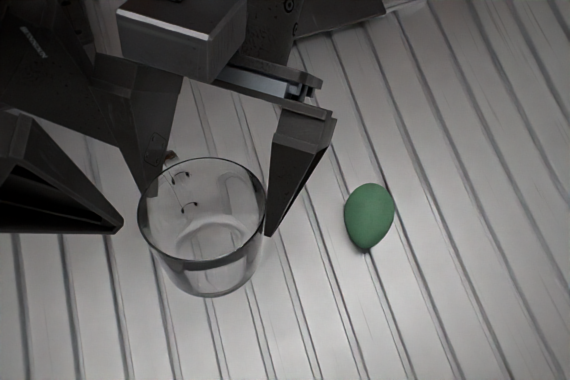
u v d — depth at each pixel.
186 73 0.224
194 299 0.621
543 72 0.720
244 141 0.687
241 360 0.598
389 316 0.623
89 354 0.604
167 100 0.339
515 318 0.609
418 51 0.726
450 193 0.659
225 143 0.686
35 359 0.604
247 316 0.613
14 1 0.277
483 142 0.680
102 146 0.687
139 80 0.297
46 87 0.308
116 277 0.643
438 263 0.630
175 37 0.213
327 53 0.728
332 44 0.746
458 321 0.609
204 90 0.712
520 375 0.590
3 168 0.229
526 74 0.711
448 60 0.720
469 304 0.615
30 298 0.626
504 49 0.724
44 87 0.308
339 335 0.605
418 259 0.632
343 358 0.597
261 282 0.626
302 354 0.599
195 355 0.601
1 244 0.647
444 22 0.740
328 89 0.710
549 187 0.659
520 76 0.710
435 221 0.647
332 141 0.685
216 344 0.616
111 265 0.648
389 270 0.628
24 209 0.284
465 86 0.718
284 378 0.591
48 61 0.294
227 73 0.277
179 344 0.605
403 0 0.731
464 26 0.737
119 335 0.611
